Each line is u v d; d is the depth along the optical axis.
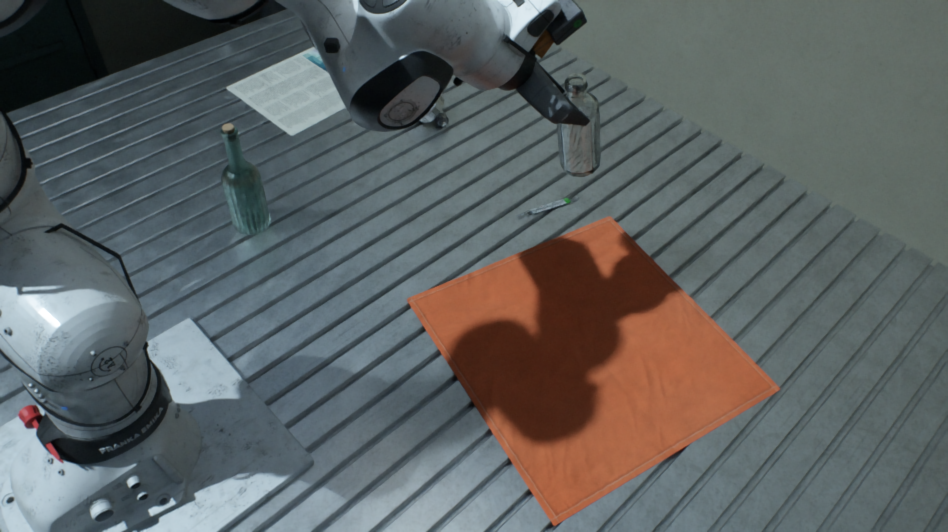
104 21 2.447
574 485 0.914
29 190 0.566
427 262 1.159
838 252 1.222
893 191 1.292
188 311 1.061
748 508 0.909
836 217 1.280
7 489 0.849
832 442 0.992
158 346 1.003
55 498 0.778
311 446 0.936
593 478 0.922
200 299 1.077
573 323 1.087
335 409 0.967
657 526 0.887
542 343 1.059
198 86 1.427
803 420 1.012
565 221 1.233
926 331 1.118
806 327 1.109
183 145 1.307
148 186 1.231
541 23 0.746
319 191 1.247
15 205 0.552
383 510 0.879
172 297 1.077
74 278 0.590
